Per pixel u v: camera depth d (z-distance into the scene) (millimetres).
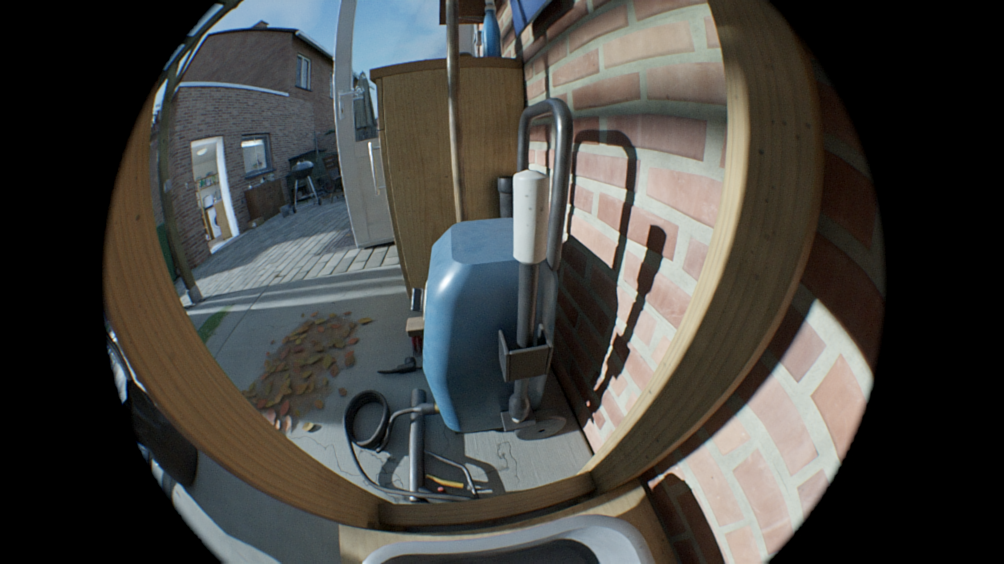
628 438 219
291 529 193
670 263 248
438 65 490
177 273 1501
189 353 62
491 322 329
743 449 111
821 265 55
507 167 685
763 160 63
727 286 109
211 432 57
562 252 549
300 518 233
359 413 544
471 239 383
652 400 186
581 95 338
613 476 239
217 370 87
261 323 843
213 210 3436
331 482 178
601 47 238
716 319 119
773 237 70
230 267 1545
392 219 694
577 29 262
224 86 1316
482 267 314
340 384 622
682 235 220
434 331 331
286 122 4037
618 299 362
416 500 339
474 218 746
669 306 251
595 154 358
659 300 268
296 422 473
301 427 464
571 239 504
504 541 143
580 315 505
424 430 503
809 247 57
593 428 459
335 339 777
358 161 1280
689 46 108
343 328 851
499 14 576
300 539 180
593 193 394
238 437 83
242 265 1552
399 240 732
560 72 373
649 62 175
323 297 1045
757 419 109
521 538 145
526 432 454
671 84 161
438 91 532
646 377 296
